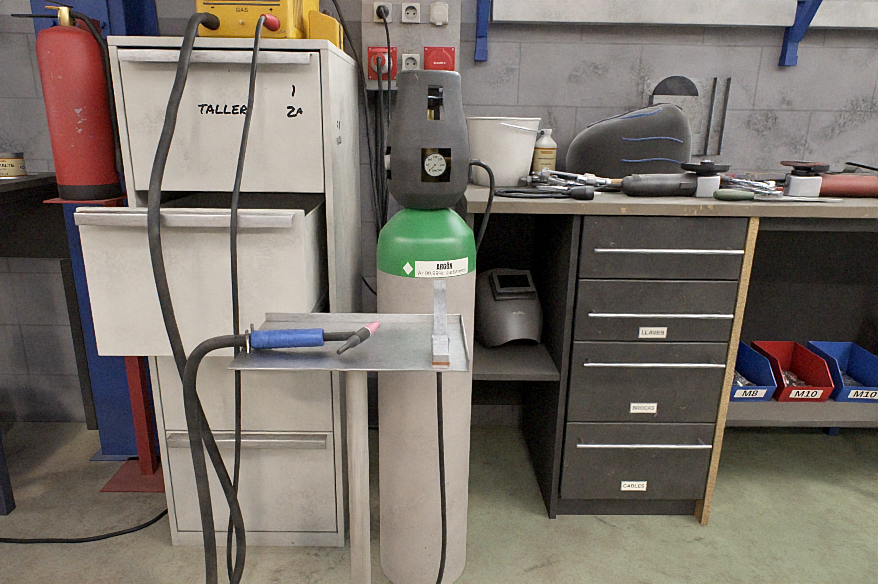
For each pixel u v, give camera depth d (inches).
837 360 81.23
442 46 72.85
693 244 61.52
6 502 70.43
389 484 57.93
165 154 45.33
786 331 88.42
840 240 84.65
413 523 57.65
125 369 79.59
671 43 77.82
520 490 77.04
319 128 53.78
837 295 86.94
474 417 92.67
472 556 65.34
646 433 67.59
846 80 79.36
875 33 77.77
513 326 69.93
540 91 79.31
